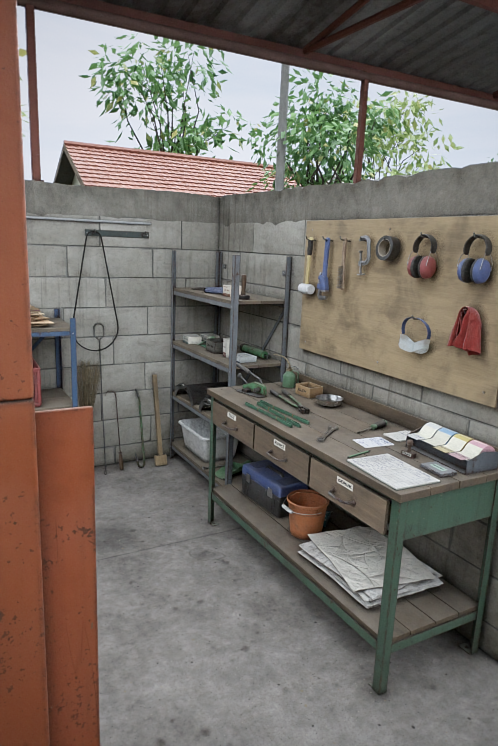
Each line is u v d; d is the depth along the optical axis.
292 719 2.090
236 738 2.000
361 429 2.712
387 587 2.127
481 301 2.318
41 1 3.546
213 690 2.211
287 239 3.579
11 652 0.586
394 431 2.702
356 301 2.994
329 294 3.191
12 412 0.535
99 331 4.129
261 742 1.988
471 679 2.321
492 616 2.428
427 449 2.429
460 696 2.230
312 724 2.072
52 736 0.698
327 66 4.584
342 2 4.083
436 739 2.029
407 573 2.509
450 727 2.083
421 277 2.505
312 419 2.839
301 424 2.752
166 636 2.503
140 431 4.453
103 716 2.070
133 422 4.409
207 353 3.898
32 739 0.619
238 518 3.178
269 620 2.637
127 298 4.176
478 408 2.412
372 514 2.153
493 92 5.543
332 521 3.117
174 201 4.185
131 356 4.286
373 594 2.366
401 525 2.067
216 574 2.987
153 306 4.288
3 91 0.475
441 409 2.586
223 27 4.356
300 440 2.532
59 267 3.903
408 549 2.842
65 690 0.693
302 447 2.522
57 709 0.694
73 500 0.646
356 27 3.945
